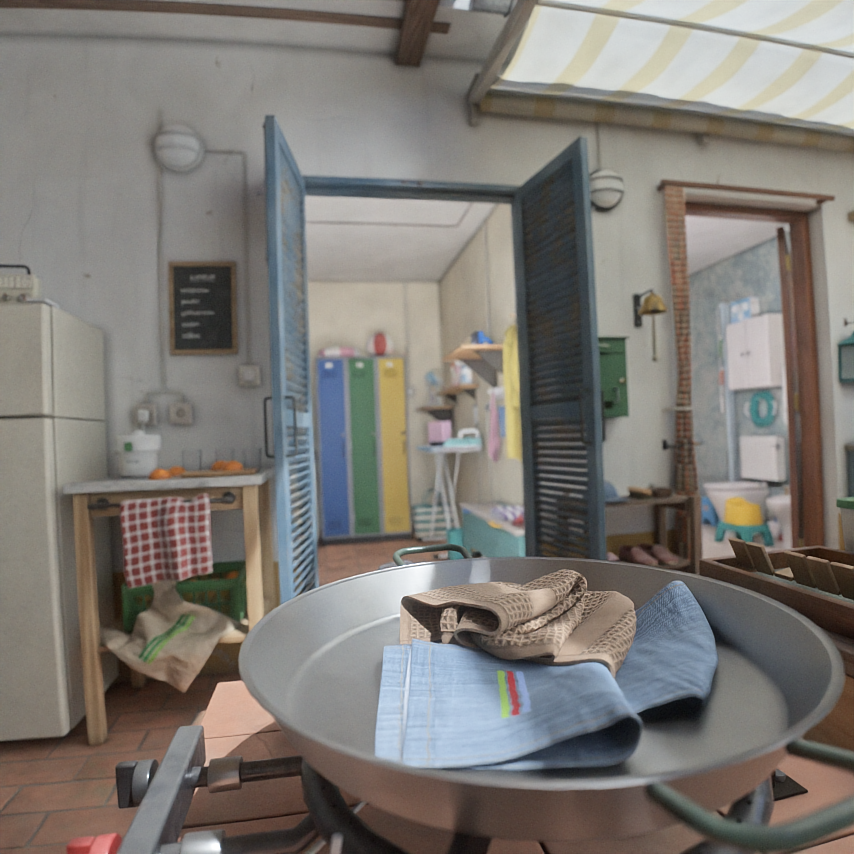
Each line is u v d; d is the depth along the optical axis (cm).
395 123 243.2
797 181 284.0
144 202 222.9
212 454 227.0
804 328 298.2
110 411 219.7
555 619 51.0
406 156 244.0
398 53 235.6
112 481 176.6
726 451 519.3
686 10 178.5
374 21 221.1
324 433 498.9
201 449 226.2
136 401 221.6
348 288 546.6
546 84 225.6
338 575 387.8
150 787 38.7
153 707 197.0
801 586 69.9
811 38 190.6
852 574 57.8
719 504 457.7
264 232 232.0
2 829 130.0
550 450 236.0
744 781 25.3
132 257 221.9
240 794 50.0
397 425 511.5
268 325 231.9
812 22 177.2
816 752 23.1
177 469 196.5
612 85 224.8
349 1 210.3
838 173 289.6
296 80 235.2
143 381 222.2
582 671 37.1
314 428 538.7
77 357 192.9
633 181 265.1
